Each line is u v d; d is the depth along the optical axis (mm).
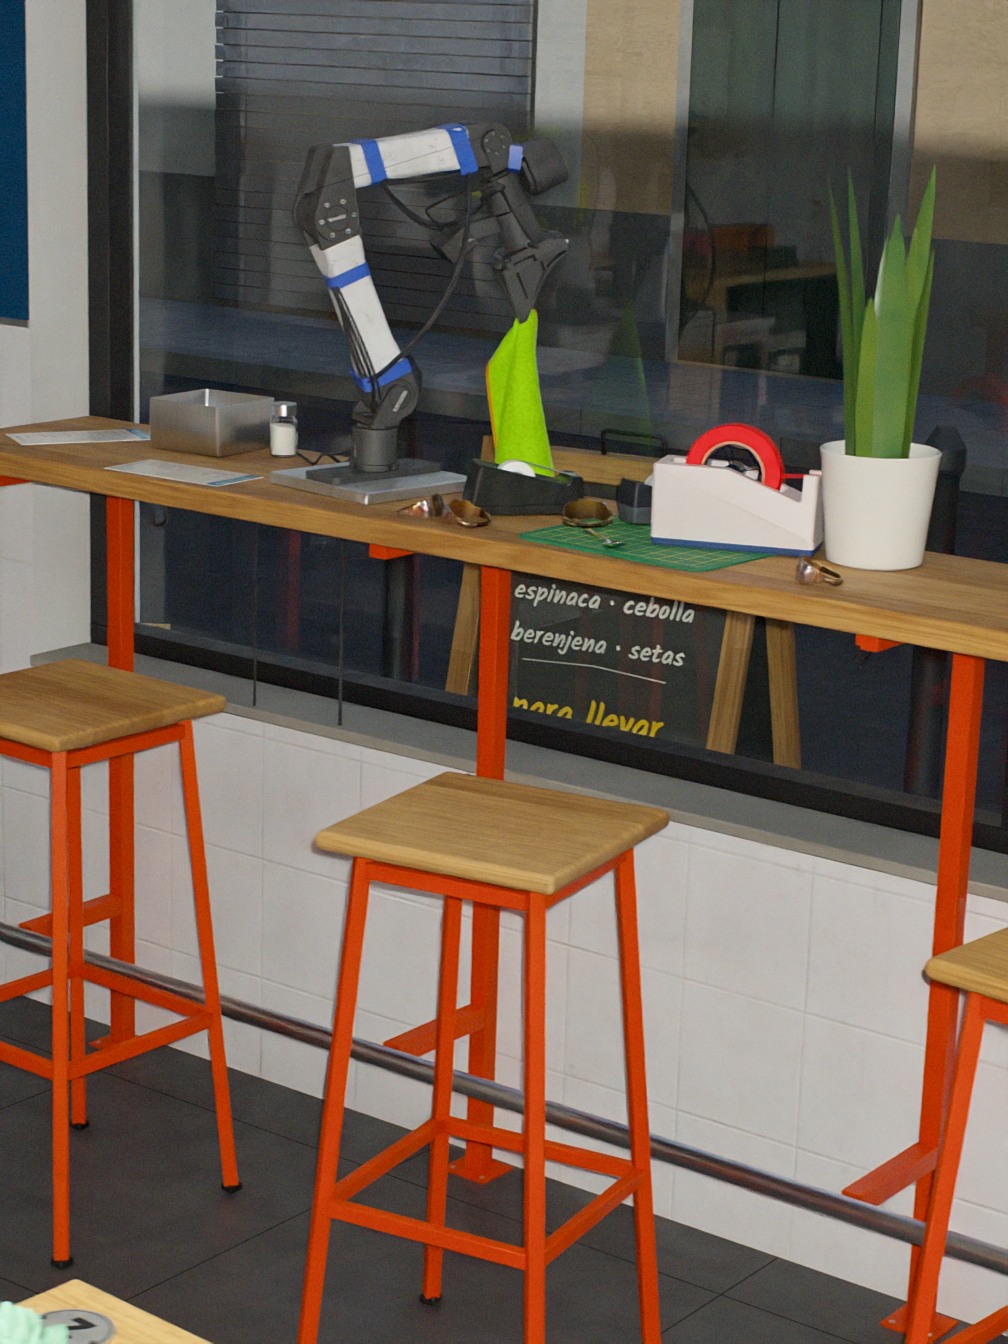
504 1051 4065
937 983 3512
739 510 3392
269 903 4311
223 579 8585
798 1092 3750
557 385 12282
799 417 11549
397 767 4095
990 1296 3617
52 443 4065
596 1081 3966
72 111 4409
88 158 4448
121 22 4394
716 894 3776
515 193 3752
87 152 4447
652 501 3425
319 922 4252
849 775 6612
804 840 3660
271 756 4252
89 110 4428
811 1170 3759
